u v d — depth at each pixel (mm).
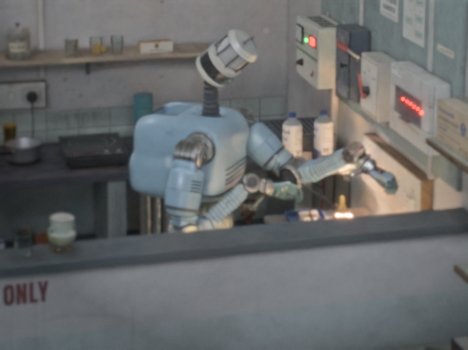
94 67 6064
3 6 5892
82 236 6166
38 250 3847
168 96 6193
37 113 6017
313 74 5386
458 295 4176
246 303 3970
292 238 3963
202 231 4015
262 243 3927
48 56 5855
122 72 6107
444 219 4152
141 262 3828
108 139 5884
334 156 4452
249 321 3984
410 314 4139
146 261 3831
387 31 4859
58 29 5982
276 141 4662
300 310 4027
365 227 4067
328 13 5575
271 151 4634
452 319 4186
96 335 3852
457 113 3806
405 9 4661
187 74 6199
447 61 4300
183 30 6152
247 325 3985
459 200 4304
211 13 6176
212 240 3938
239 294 3958
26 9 5924
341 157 4429
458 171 4262
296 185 4615
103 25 6038
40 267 3743
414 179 4556
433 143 3922
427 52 4471
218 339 3966
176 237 3961
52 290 3787
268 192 4485
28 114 6005
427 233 4080
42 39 5956
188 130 4392
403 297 4121
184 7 6133
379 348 4130
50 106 6040
